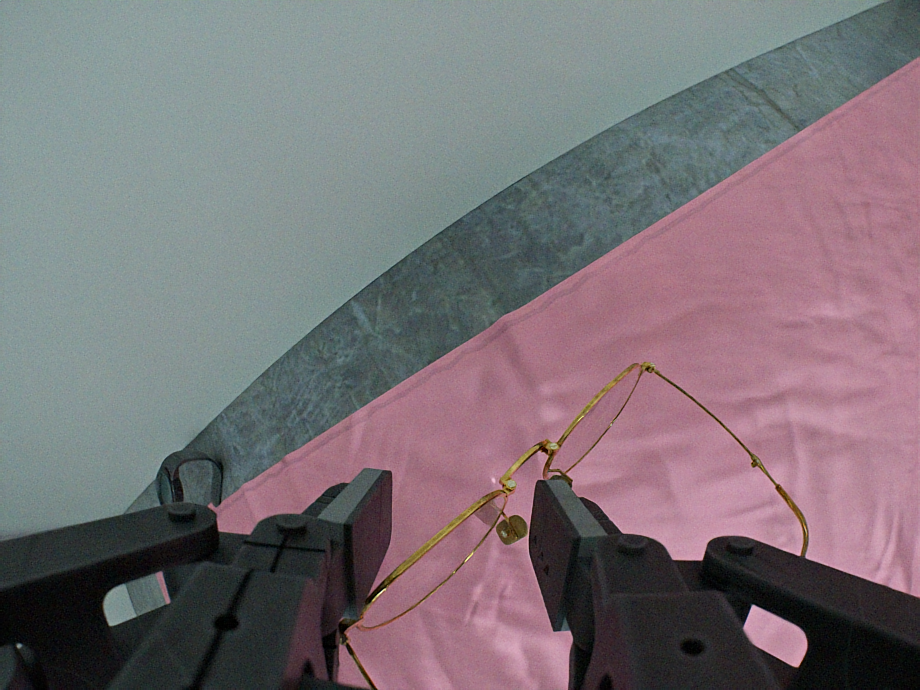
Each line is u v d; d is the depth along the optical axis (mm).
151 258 169
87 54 63
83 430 240
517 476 253
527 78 195
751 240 217
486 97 198
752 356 208
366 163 206
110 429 269
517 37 163
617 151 264
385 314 311
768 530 182
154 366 245
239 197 177
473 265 291
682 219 239
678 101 250
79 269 135
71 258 126
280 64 123
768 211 213
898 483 141
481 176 266
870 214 174
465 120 210
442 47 154
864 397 167
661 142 252
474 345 279
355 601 57
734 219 224
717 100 237
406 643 255
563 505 73
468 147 233
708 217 232
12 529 270
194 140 130
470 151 237
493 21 148
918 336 148
